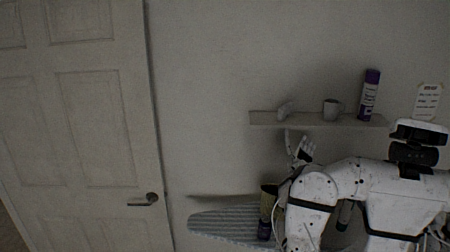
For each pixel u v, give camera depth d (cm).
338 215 131.6
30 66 100.5
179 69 121.3
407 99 125.3
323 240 117.9
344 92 124.7
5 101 106.7
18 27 93.8
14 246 203.6
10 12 90.4
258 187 151.2
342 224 119.5
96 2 92.2
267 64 119.6
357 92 124.5
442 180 53.8
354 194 59.5
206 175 147.9
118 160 123.7
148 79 106.9
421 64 116.6
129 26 96.9
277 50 116.7
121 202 135.3
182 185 151.5
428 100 125.0
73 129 116.0
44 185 129.4
